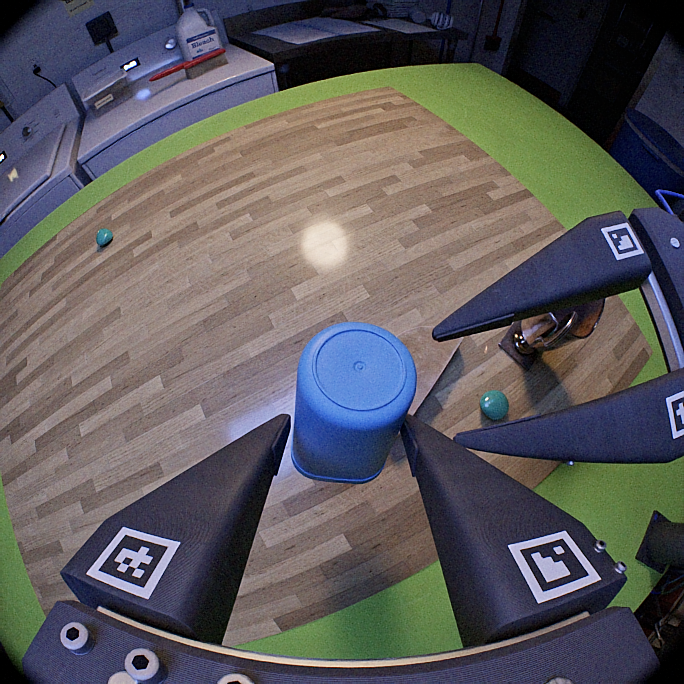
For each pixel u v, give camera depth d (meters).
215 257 0.422
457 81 0.640
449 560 0.068
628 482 0.282
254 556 0.284
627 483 0.281
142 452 0.326
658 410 0.081
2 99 0.502
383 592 0.267
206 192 0.477
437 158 0.488
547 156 0.510
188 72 0.679
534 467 0.304
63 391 0.357
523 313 0.128
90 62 0.681
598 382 0.334
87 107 0.754
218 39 0.733
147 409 0.346
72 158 0.636
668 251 0.086
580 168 0.502
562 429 0.104
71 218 0.501
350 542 0.289
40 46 0.453
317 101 0.585
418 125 0.532
